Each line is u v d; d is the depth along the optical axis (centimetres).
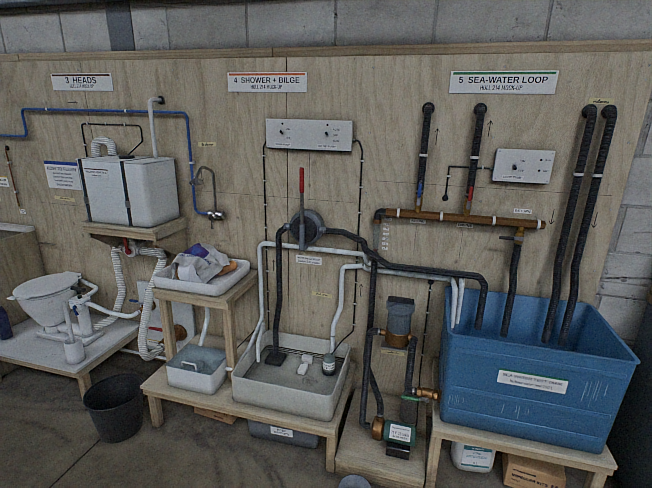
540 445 151.5
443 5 162.4
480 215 177.9
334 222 198.1
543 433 150.8
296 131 185.3
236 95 191.4
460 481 181.7
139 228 196.6
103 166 193.3
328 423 175.4
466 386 153.0
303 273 212.1
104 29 206.6
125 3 199.2
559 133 159.6
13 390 233.8
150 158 204.8
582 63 150.3
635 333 181.9
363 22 172.3
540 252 175.8
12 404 222.7
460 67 161.8
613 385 137.0
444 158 174.5
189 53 193.2
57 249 256.4
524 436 153.5
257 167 200.2
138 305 252.4
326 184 193.0
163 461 188.5
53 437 200.9
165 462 188.0
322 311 216.3
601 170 154.4
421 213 178.3
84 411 218.7
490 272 184.6
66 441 198.6
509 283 174.1
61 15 210.8
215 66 189.7
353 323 212.4
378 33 172.1
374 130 178.9
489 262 183.3
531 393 146.5
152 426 209.4
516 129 163.3
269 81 184.5
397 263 195.8
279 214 205.0
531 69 155.4
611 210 163.0
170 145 209.9
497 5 157.4
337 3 172.9
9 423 209.1
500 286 185.4
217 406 186.3
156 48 202.0
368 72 172.0
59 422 210.6
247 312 230.5
